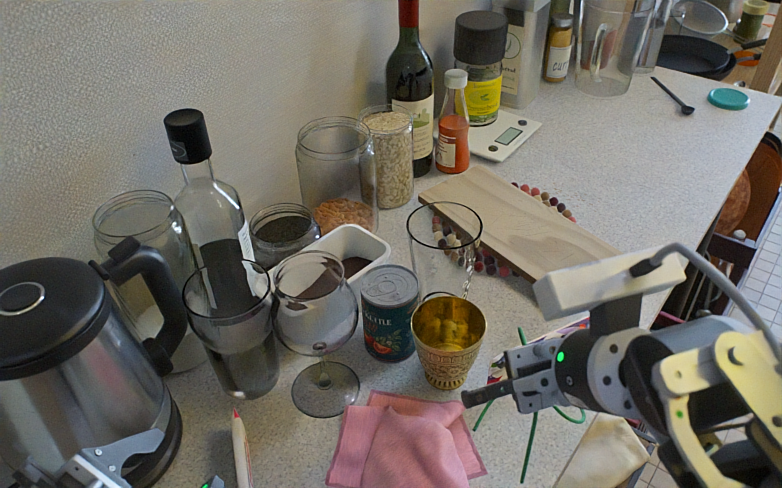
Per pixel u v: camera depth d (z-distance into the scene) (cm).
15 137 58.5
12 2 54.0
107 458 44.0
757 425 30.0
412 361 77.1
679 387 30.7
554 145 112.7
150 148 70.9
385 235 95.0
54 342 51.4
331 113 94.3
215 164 79.6
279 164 89.3
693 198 100.4
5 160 58.5
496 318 82.1
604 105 123.1
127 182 70.1
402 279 73.6
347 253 85.8
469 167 108.1
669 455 36.8
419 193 97.7
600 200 100.5
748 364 31.0
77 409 55.0
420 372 75.8
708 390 32.1
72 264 57.8
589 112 121.2
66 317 52.8
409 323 73.3
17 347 50.6
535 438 68.9
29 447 55.7
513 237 89.4
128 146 68.5
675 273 39.8
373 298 71.4
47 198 63.3
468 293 85.6
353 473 65.5
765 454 29.6
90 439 57.2
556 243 88.3
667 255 36.5
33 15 55.7
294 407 72.4
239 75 77.2
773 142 160.6
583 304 37.9
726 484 30.1
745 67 187.3
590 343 40.4
